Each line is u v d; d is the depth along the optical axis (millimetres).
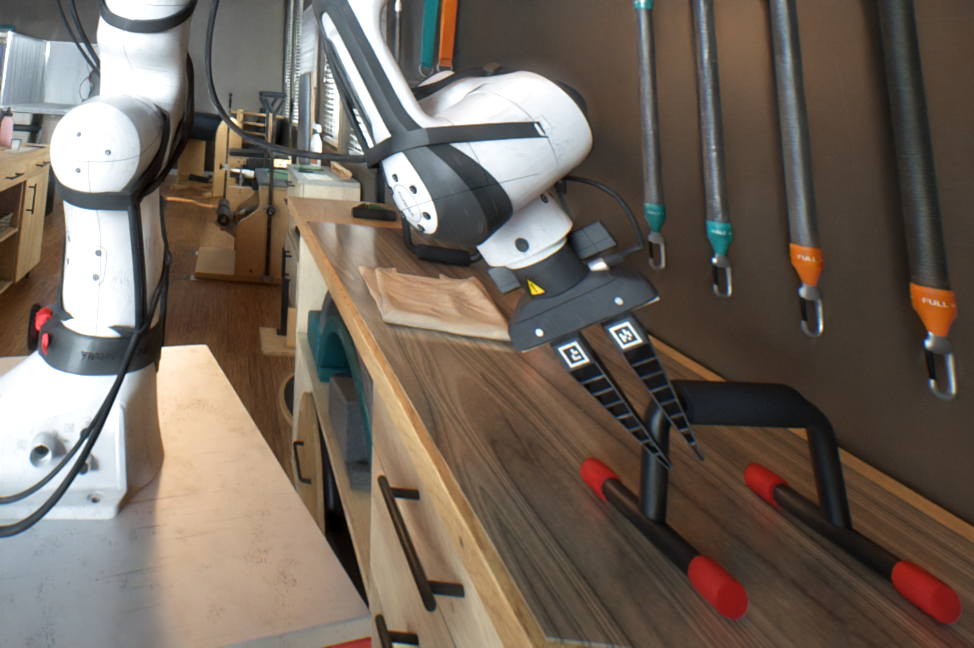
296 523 524
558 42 1279
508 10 1520
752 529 504
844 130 677
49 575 453
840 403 664
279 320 3037
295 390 1829
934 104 592
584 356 499
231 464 600
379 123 480
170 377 769
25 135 7365
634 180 1017
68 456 493
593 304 494
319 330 1592
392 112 463
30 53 6811
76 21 730
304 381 1832
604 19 1125
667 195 940
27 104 6538
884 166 634
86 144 531
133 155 539
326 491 1393
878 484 579
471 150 435
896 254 618
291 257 3179
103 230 572
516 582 431
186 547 489
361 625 434
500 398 699
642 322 979
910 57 571
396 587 721
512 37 1489
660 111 966
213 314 3058
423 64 1957
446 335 876
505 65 1518
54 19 8055
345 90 540
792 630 406
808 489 564
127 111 561
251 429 664
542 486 542
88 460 536
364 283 1093
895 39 579
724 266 772
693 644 390
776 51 704
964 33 571
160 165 589
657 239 891
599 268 507
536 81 479
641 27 956
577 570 446
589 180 527
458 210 421
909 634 409
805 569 462
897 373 610
